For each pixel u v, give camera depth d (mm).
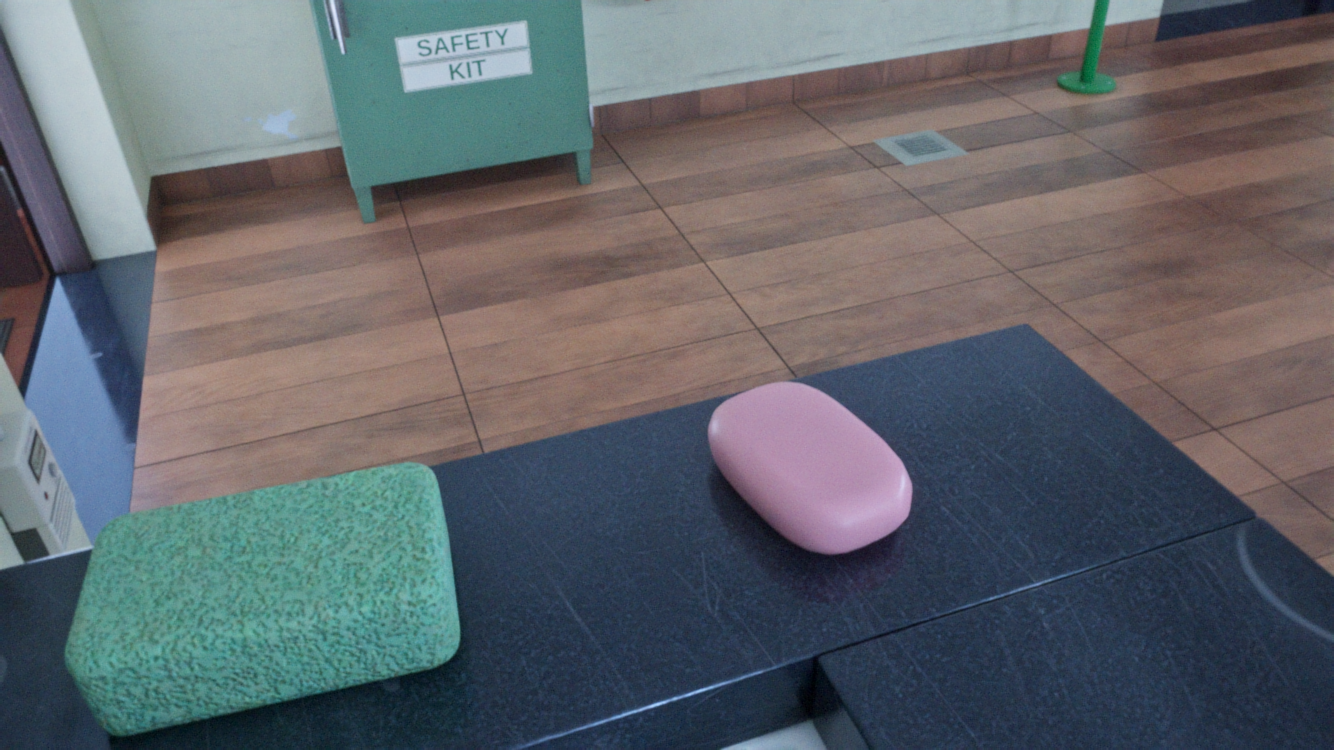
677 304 2226
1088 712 299
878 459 357
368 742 299
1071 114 3014
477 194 2707
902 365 443
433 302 2270
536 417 1916
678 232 2496
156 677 291
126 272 2424
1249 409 1865
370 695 312
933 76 3285
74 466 1844
